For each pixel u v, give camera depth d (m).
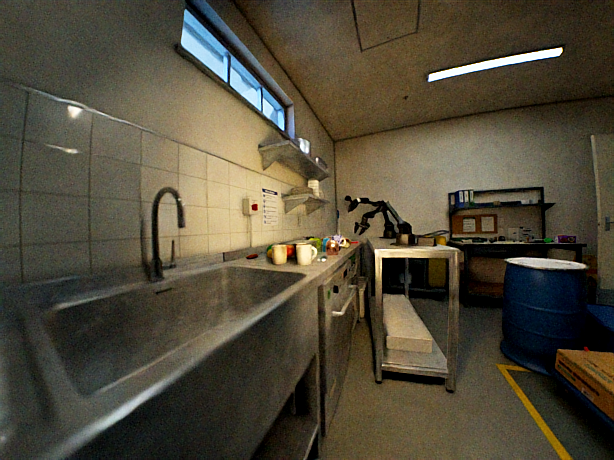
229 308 0.887
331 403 0.843
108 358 0.470
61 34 0.437
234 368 0.312
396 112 2.441
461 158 2.505
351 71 1.745
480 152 2.402
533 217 2.156
